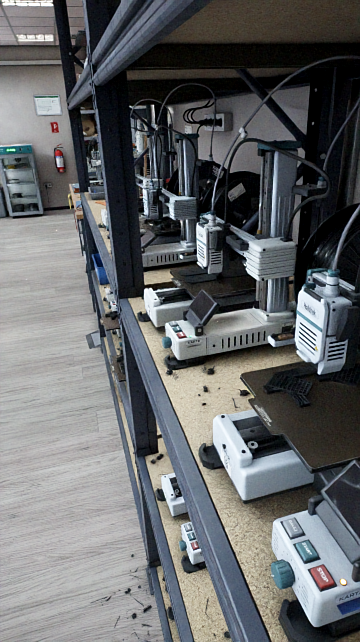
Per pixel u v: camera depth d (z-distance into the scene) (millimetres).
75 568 1673
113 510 1915
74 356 3186
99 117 898
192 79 1242
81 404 2642
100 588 1598
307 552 375
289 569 378
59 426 2459
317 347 467
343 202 1157
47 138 8046
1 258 5604
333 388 541
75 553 1731
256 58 683
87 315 3851
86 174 2694
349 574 360
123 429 2215
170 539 1043
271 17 491
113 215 989
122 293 1069
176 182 1515
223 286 879
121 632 1458
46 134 8015
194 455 569
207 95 1831
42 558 1717
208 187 1610
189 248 1276
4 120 7743
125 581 1618
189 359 769
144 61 643
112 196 971
